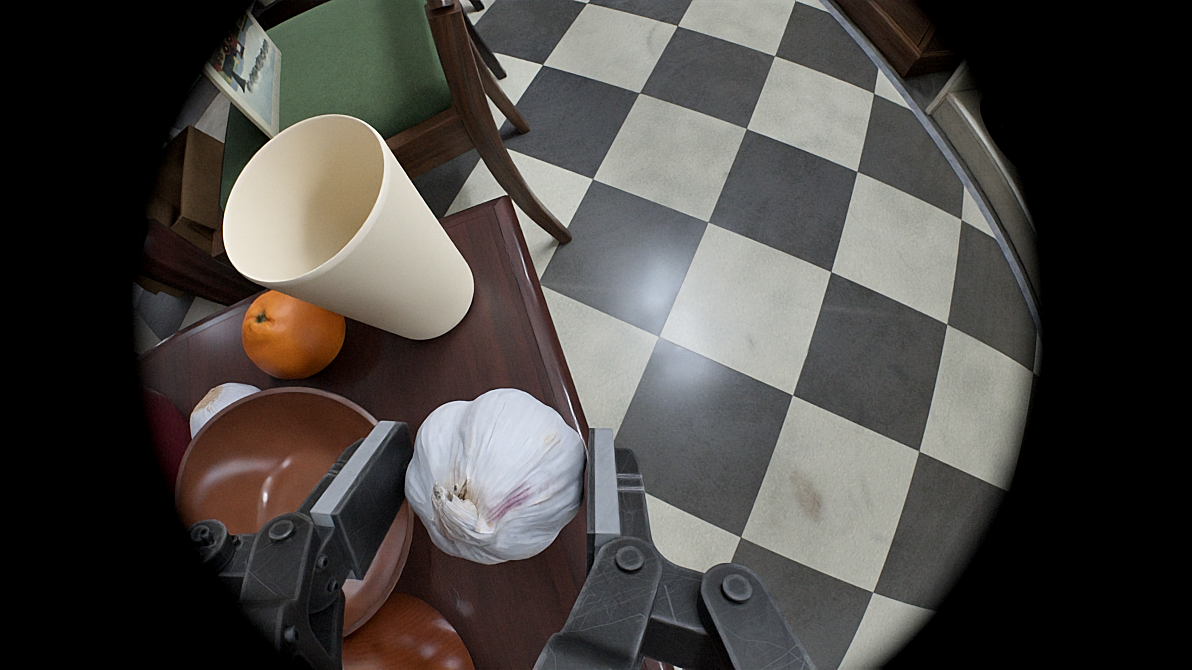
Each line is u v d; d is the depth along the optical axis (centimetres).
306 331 21.1
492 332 24.4
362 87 49.9
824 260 88.8
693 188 96.2
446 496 8.4
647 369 84.7
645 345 86.2
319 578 7.2
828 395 80.5
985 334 81.0
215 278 54.0
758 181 95.6
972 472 73.1
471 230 26.5
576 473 10.7
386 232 14.3
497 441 9.6
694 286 89.2
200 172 89.7
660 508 76.9
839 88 102.6
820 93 102.4
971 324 82.0
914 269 86.7
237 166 48.6
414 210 16.0
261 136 49.4
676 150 99.6
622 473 9.8
